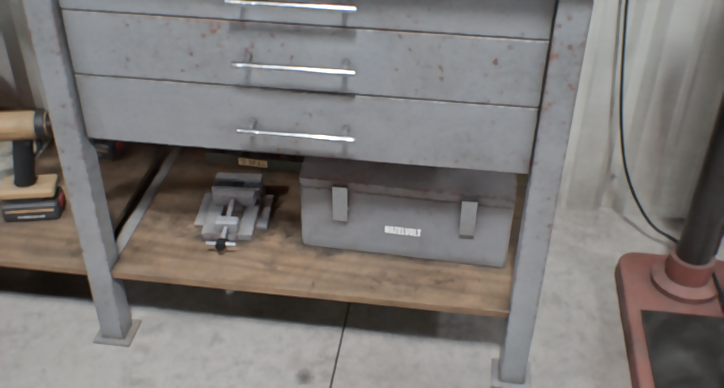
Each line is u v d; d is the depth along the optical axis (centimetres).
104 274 170.1
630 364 173.9
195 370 174.5
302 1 131.4
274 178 197.3
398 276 169.0
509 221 163.9
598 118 204.4
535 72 132.7
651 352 171.9
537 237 149.0
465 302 162.9
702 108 198.9
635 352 172.6
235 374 173.7
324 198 168.7
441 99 137.9
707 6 185.0
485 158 143.3
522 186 195.0
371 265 171.8
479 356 178.1
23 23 214.7
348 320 186.8
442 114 139.5
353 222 170.9
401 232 170.2
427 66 134.8
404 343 181.1
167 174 201.7
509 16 127.9
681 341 174.5
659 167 209.9
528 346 164.7
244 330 184.1
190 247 176.3
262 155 203.8
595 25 191.2
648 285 189.2
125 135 151.5
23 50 219.5
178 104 145.9
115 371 174.2
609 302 191.9
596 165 212.2
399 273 169.8
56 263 171.9
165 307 189.9
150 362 176.3
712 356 171.1
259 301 191.7
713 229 176.7
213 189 185.7
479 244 168.4
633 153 209.4
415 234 169.8
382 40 133.3
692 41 189.7
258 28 135.2
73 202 160.0
